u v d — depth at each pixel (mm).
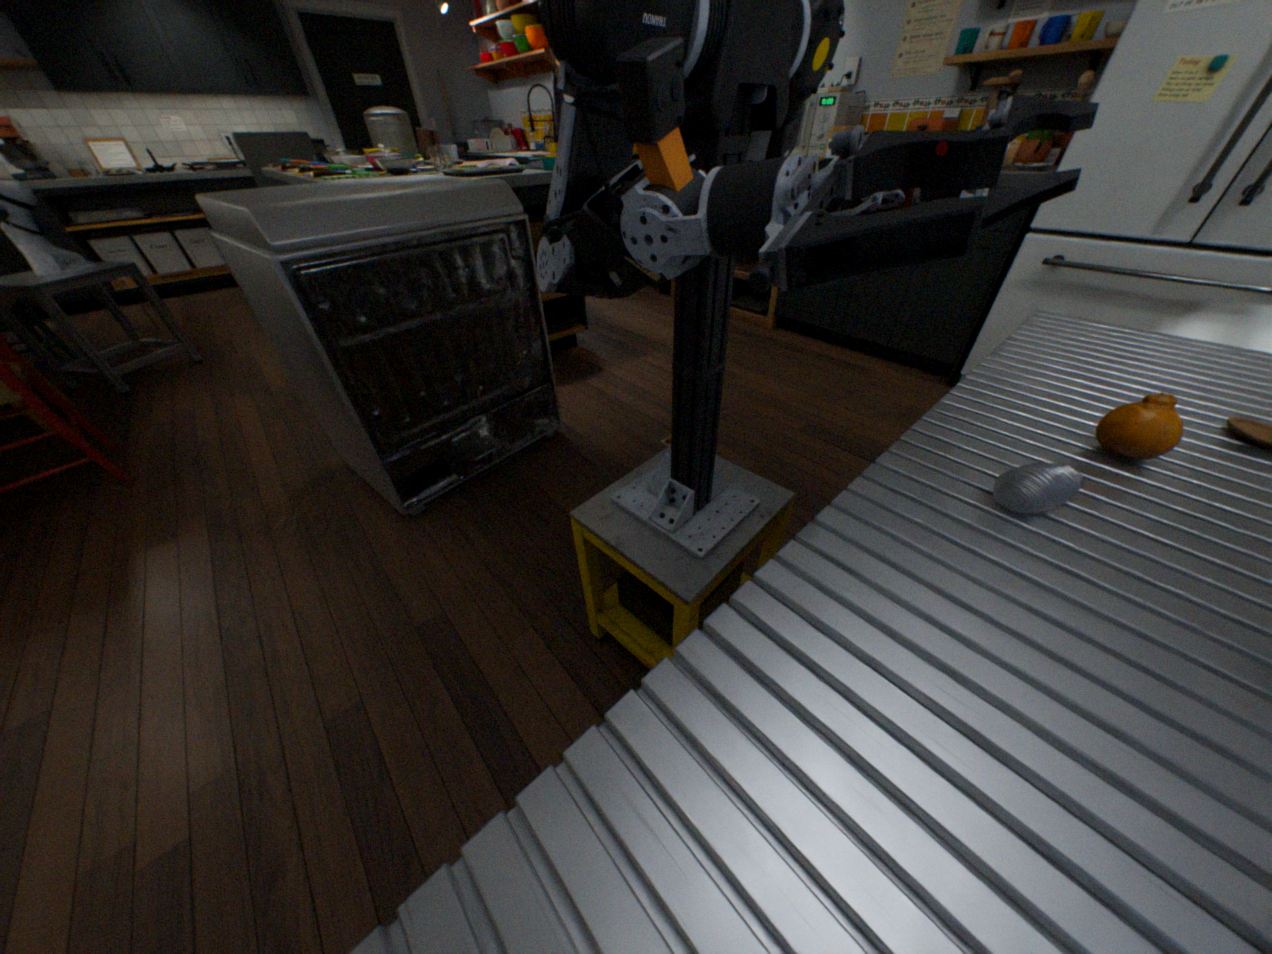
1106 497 480
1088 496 489
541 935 228
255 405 2247
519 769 933
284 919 761
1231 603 373
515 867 249
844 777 280
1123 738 299
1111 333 848
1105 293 1645
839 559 421
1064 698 317
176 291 3871
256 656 1151
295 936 744
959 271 2025
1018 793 271
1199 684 320
